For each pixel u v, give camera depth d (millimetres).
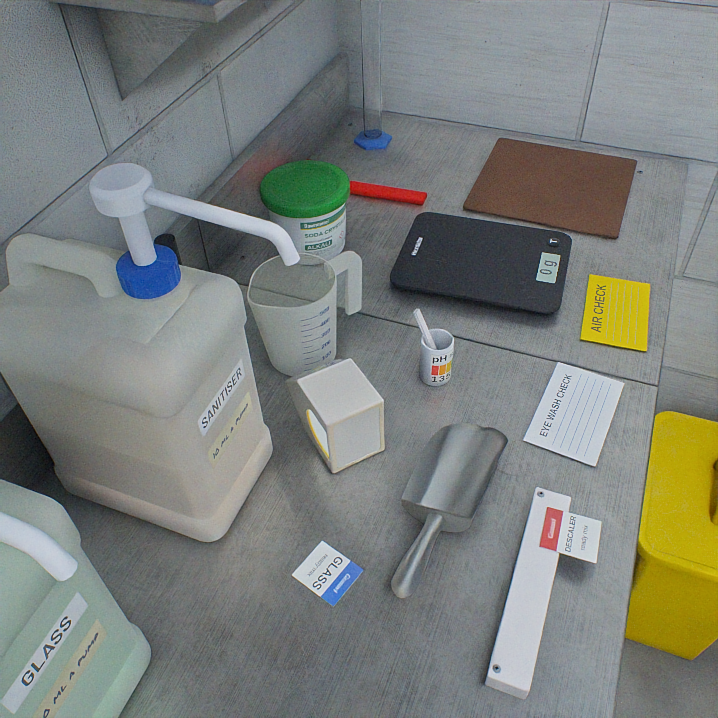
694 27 978
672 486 1270
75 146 681
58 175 669
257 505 694
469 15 1081
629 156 1123
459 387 793
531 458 722
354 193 1070
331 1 1130
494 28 1081
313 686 573
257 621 612
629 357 817
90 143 699
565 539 632
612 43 1032
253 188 998
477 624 604
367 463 725
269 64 993
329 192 905
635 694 1403
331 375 705
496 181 1077
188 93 831
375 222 1021
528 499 689
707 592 1224
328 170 939
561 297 867
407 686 570
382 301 900
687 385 1419
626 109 1090
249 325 877
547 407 766
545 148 1140
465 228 973
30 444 696
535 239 950
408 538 663
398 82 1202
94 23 664
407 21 1124
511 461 721
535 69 1100
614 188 1053
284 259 445
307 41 1086
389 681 574
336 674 579
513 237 955
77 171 691
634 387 785
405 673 578
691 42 993
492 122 1187
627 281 907
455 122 1213
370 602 621
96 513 694
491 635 597
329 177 930
